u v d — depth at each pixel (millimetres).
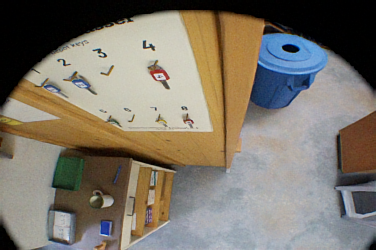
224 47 186
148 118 471
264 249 1572
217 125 526
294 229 1556
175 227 1757
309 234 1523
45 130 692
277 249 1551
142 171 1256
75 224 910
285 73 1099
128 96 344
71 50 195
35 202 851
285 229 1571
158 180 1496
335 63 1737
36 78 261
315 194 1576
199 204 1754
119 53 211
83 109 421
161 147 943
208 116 432
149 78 275
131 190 995
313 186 1592
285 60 1085
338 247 1446
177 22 155
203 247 1674
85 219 904
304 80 1210
